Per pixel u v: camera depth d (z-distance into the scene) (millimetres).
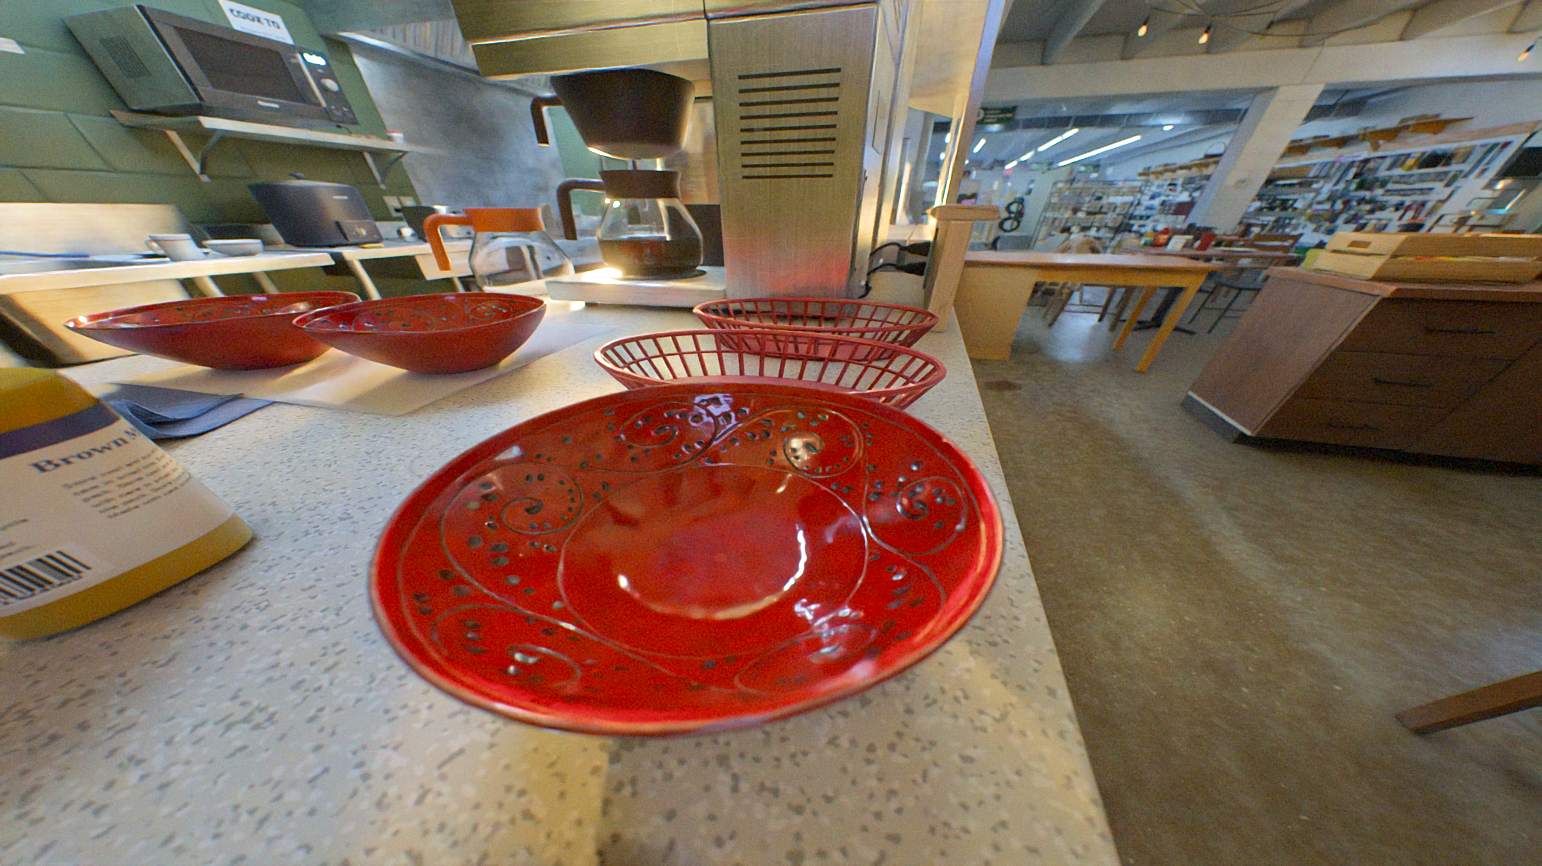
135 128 1559
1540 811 717
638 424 213
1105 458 1739
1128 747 803
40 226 1418
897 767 116
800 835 104
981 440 282
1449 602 1099
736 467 218
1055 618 1057
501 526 154
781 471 213
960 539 135
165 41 1343
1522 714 855
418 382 377
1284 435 1702
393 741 122
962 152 887
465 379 384
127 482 155
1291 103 5022
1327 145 7403
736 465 218
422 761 118
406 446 275
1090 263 2375
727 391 223
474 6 455
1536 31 4335
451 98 2530
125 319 390
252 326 355
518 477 172
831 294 553
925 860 100
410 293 2525
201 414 315
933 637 92
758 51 421
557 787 112
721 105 456
